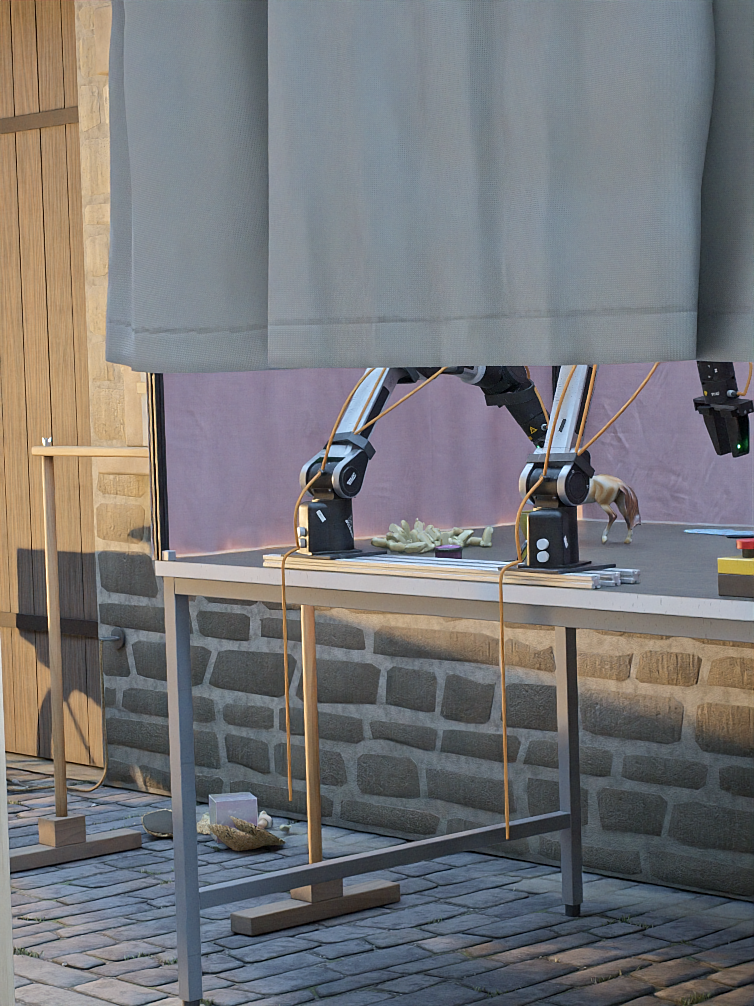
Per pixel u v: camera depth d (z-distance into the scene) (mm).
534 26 829
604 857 5522
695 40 789
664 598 3542
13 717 7456
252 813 6031
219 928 5135
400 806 6012
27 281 7254
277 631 6311
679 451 4922
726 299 803
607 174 810
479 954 4845
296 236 904
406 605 3965
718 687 5250
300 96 898
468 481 4983
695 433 4878
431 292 870
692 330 796
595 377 3807
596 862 5542
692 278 794
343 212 892
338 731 6158
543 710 5633
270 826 6183
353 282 892
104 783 6909
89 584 7127
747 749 5200
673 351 794
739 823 5228
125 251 1008
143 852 5957
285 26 900
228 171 948
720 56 802
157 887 5547
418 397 4886
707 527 4819
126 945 5004
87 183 6782
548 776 5636
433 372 4284
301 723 6261
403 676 5971
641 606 3576
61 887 5583
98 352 6794
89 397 6843
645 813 5423
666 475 4952
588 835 5556
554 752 5614
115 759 6862
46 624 7284
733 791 5236
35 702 7364
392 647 5992
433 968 4754
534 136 828
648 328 798
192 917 4465
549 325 824
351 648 6105
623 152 803
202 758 6570
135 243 975
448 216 860
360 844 5964
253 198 948
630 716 5436
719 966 4702
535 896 5346
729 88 801
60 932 5141
